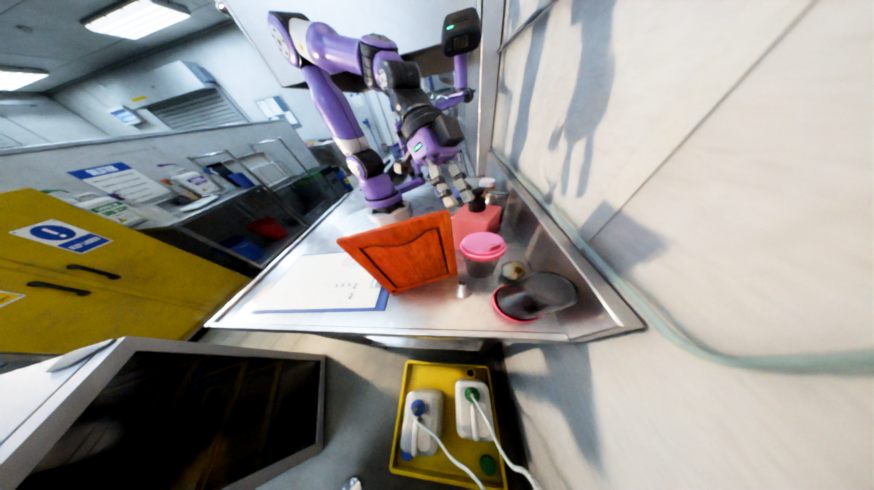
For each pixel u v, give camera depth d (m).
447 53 0.410
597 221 0.203
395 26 0.455
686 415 0.136
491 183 0.498
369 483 0.678
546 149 0.302
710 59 0.106
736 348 0.107
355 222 0.614
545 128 0.299
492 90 0.559
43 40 2.456
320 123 4.003
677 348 0.138
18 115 3.572
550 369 0.360
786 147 0.086
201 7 2.462
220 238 1.827
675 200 0.131
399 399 0.861
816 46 0.077
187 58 3.234
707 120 0.111
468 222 0.335
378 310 0.337
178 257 1.244
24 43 2.439
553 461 0.385
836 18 0.072
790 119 0.084
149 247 1.131
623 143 0.166
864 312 0.072
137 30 2.506
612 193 0.180
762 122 0.092
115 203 1.198
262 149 2.309
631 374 0.179
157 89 3.430
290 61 0.296
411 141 0.236
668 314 0.142
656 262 0.147
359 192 0.913
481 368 0.874
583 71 0.206
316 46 0.250
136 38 2.660
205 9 2.515
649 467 0.169
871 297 0.070
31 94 3.700
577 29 0.210
